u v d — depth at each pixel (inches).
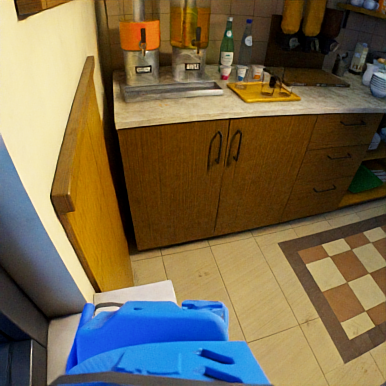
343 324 49.19
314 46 52.04
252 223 62.24
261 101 43.18
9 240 9.25
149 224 52.84
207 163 46.20
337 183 61.16
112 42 50.72
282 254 62.87
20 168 7.76
